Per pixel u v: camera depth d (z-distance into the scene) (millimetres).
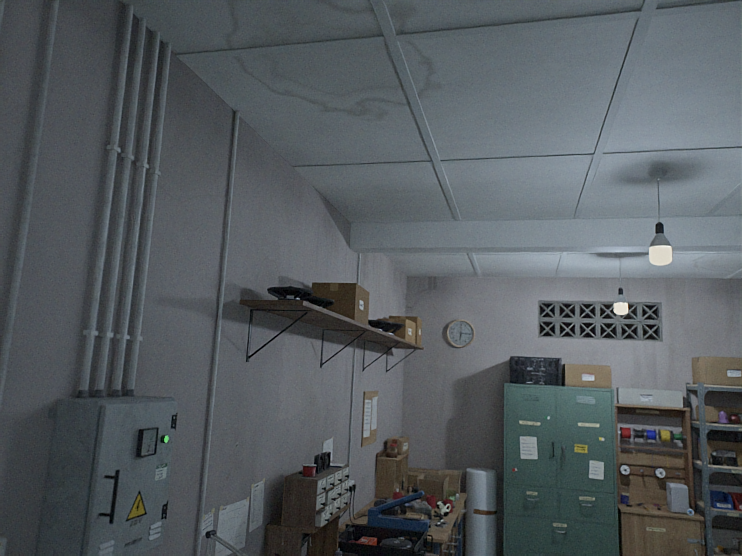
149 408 1946
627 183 3603
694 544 5618
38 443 1709
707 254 5313
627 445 6323
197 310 2529
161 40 2277
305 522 3175
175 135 2366
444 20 2063
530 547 5922
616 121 2779
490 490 6249
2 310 1589
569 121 2799
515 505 6018
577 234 4369
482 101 2638
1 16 1562
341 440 4577
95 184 1926
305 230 3790
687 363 6325
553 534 5894
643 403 6172
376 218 4647
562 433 6031
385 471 5612
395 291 6533
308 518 3175
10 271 1612
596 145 3061
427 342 6999
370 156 3351
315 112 2825
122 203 2018
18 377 1640
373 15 2053
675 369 6341
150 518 1958
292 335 3582
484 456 6634
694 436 6195
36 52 1699
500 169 3461
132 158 2058
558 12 1994
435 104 2686
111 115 2001
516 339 6770
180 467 2413
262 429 3173
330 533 3789
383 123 2910
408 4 1985
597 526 5817
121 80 2015
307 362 3837
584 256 5651
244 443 2968
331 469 3568
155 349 2242
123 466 1823
